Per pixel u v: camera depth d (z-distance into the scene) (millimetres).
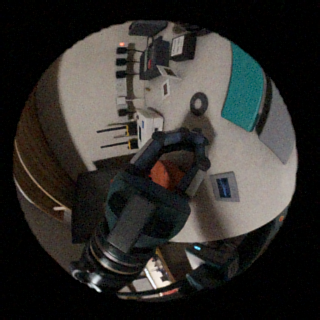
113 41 150
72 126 353
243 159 89
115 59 216
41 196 342
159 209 55
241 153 90
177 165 234
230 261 104
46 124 258
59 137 345
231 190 109
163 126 287
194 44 70
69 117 317
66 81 196
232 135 98
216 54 58
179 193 75
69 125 341
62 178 430
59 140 354
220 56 56
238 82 51
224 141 112
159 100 269
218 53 54
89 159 523
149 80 299
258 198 67
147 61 173
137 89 373
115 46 166
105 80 288
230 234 104
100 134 455
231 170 109
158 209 55
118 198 55
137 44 202
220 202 132
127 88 353
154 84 270
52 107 232
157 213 54
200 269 155
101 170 482
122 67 254
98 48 152
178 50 94
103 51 178
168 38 107
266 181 58
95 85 284
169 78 186
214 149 133
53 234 544
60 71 133
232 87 62
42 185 234
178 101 186
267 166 57
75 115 328
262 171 64
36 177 200
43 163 269
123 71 257
